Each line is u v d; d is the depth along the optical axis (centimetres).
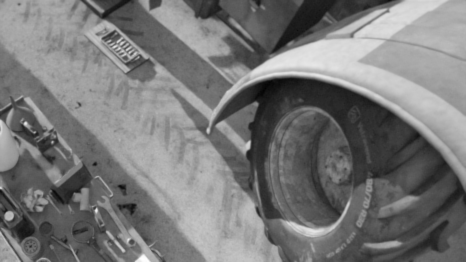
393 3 135.6
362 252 153.9
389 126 126.1
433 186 121.9
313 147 220.6
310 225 204.7
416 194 125.3
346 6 189.1
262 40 196.8
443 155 105.1
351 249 159.7
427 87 105.0
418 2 126.8
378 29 122.5
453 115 101.8
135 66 282.3
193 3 217.1
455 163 104.0
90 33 289.5
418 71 107.6
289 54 144.3
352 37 127.4
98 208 169.2
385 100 110.5
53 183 171.8
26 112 173.0
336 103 148.1
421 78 106.5
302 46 143.7
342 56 121.8
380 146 130.7
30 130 164.4
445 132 102.8
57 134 176.9
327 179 221.1
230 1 197.8
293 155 218.7
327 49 129.0
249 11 191.3
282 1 171.2
